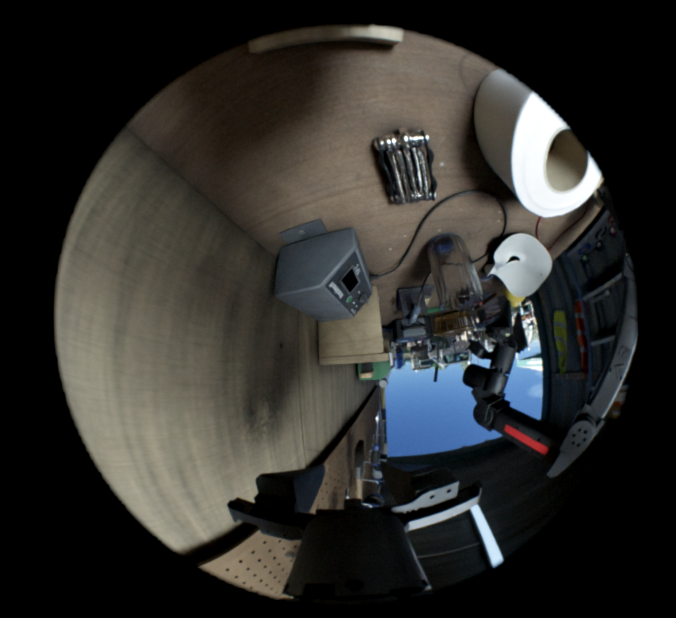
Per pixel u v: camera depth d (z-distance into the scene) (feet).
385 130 0.273
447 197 0.475
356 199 0.522
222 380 0.455
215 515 0.180
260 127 0.228
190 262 0.377
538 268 0.616
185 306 0.362
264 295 0.739
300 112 0.213
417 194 0.432
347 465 1.240
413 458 4.701
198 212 0.381
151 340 0.246
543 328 4.118
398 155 0.308
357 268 0.719
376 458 1.745
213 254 0.467
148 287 0.243
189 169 0.257
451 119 0.194
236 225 0.569
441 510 0.168
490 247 0.732
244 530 0.218
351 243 0.619
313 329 1.212
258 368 0.637
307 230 0.649
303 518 0.182
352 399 1.963
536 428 0.447
